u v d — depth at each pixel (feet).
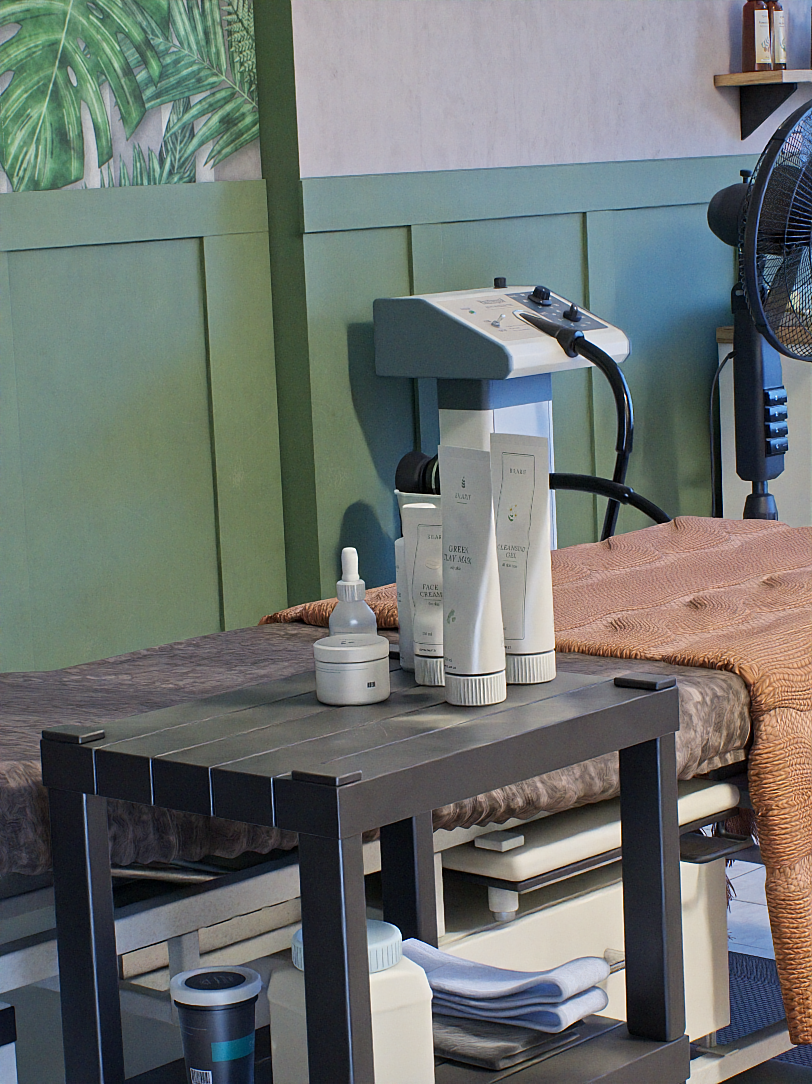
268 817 6.036
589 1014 6.905
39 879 8.759
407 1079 6.476
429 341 13.832
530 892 8.736
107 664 9.514
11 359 12.890
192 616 13.947
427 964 7.151
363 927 5.981
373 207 14.338
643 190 16.130
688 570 10.783
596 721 6.573
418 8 14.561
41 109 12.973
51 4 12.980
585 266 15.790
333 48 14.079
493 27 15.043
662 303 16.400
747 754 8.964
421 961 7.164
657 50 16.205
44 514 13.146
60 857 6.543
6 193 12.802
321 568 14.252
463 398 14.031
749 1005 11.779
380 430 14.537
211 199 13.822
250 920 8.093
